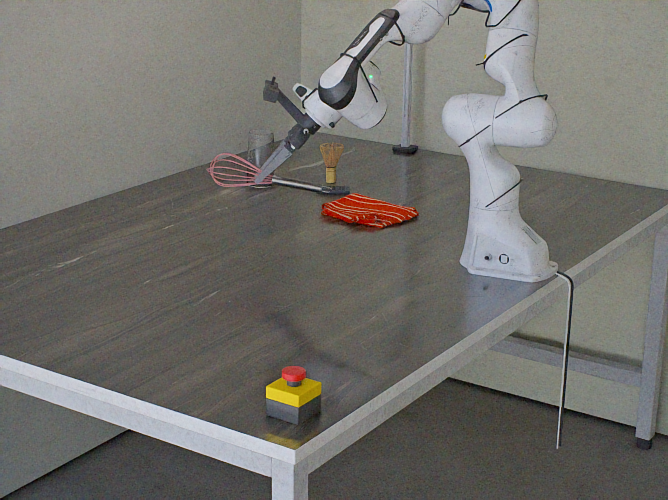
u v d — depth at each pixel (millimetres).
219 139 3898
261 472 2102
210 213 3269
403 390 2315
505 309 2649
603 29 3591
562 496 3475
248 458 2110
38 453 3481
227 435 2109
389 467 3616
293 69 4160
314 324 2551
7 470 3392
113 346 2427
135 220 3200
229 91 3895
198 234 3099
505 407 4005
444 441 3776
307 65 4177
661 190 3550
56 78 3274
